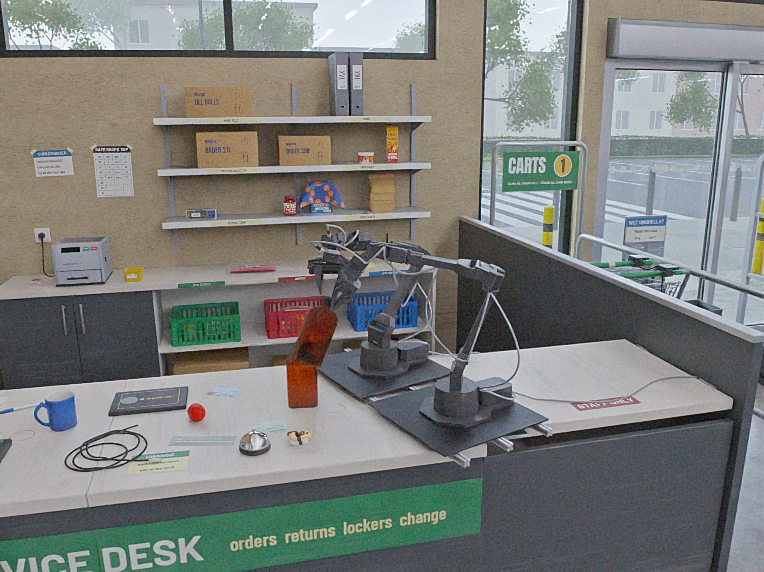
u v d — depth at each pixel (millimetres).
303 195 3888
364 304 4357
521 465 1865
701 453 2020
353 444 1760
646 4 4326
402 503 1767
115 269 3932
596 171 4538
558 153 4304
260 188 4022
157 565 1640
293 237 4145
